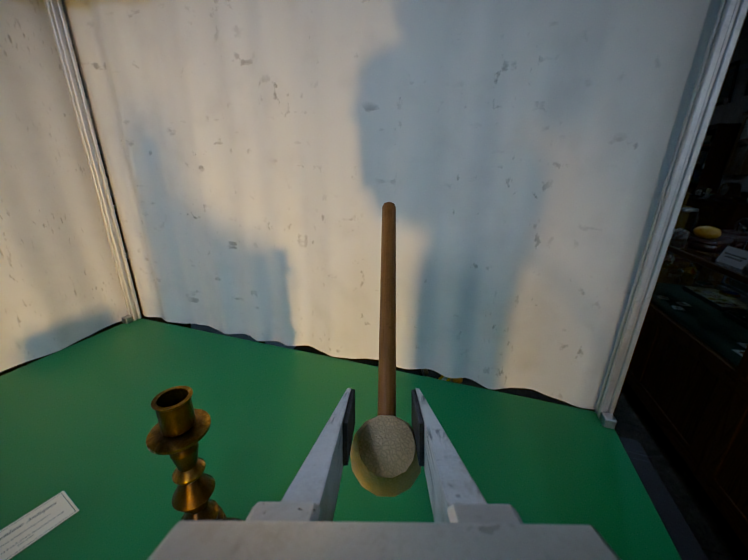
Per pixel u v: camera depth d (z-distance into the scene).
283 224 0.675
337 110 0.566
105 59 0.688
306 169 0.632
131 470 0.456
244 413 0.563
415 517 0.403
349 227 0.628
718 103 5.373
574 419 0.566
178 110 0.676
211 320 0.843
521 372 0.631
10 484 0.434
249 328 0.807
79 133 0.739
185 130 0.685
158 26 0.633
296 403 0.589
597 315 0.541
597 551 0.050
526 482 0.451
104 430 0.522
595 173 0.491
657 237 0.459
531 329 0.599
